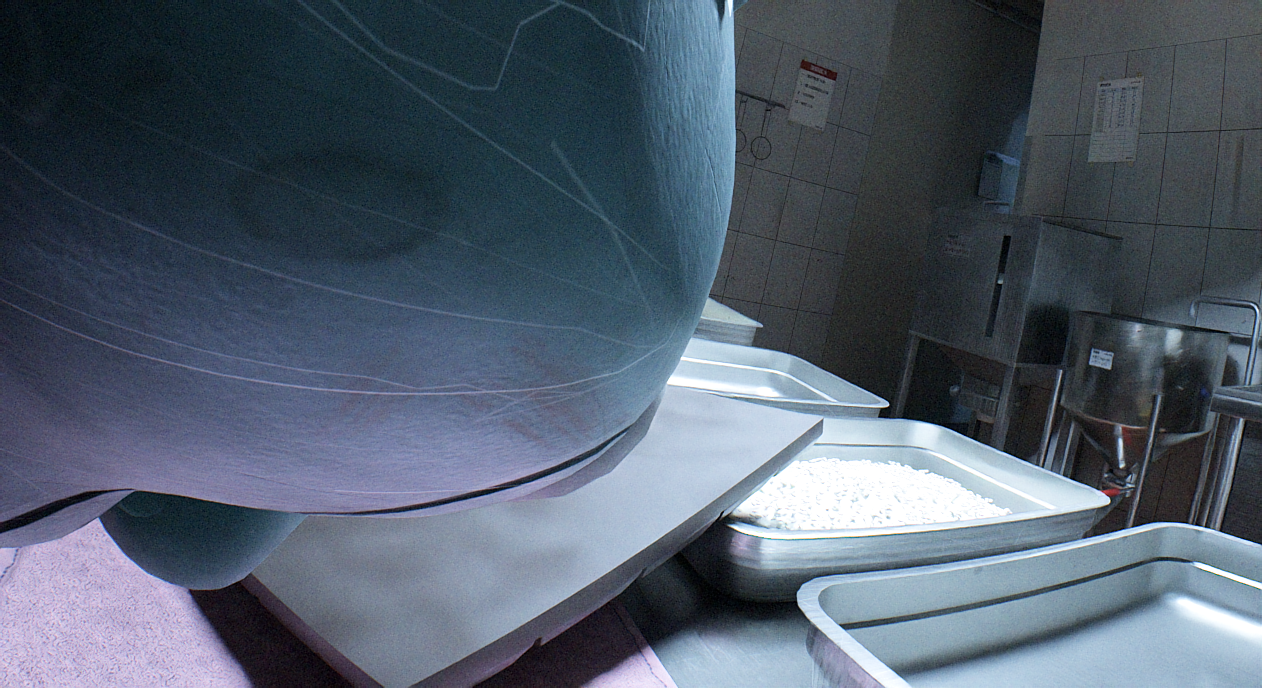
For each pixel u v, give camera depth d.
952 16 4.100
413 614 0.149
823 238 3.481
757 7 3.479
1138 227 2.232
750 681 0.209
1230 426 1.206
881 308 3.591
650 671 0.199
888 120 3.775
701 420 0.347
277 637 0.140
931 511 0.383
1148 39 2.464
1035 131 2.781
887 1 3.879
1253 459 1.144
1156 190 2.226
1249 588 0.285
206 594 0.140
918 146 3.851
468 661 0.137
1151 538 0.328
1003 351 1.926
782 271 3.343
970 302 2.105
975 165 4.039
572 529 0.219
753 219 3.309
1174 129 2.248
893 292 3.642
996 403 2.025
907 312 3.668
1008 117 4.221
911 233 3.750
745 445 0.318
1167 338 1.583
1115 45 2.585
